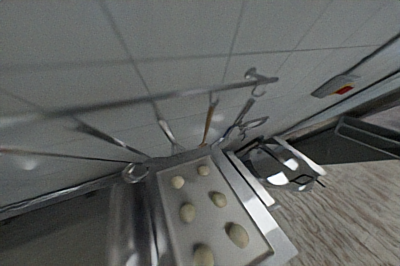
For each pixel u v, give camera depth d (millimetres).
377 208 1192
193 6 130
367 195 1282
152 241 444
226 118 466
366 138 978
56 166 351
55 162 329
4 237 281
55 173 392
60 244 274
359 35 276
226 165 647
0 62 119
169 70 191
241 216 474
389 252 960
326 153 1135
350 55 347
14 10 95
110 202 339
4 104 154
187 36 155
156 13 125
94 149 337
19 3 93
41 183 428
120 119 258
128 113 250
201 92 184
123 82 183
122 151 415
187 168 627
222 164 651
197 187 555
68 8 103
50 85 153
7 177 315
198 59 191
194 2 127
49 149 269
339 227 1074
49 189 516
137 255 341
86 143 297
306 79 393
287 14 174
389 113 2514
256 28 177
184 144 592
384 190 1324
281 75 318
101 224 302
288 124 1187
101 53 140
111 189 366
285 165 686
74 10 105
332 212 1160
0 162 253
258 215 479
